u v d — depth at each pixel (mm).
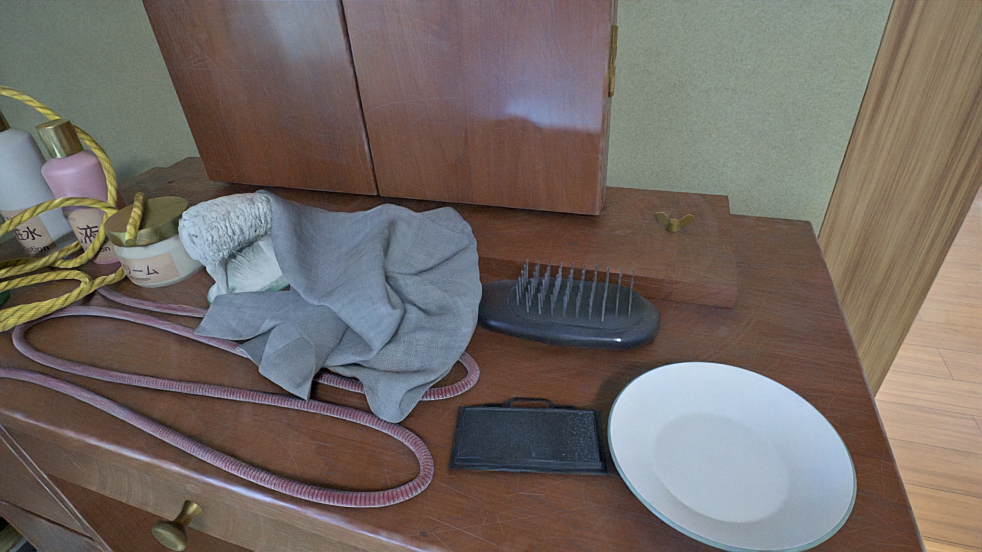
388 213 425
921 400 1040
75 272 466
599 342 334
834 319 355
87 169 449
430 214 480
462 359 341
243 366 358
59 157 441
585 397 314
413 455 288
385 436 300
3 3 653
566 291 339
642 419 279
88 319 417
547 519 251
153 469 301
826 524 215
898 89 403
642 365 333
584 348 349
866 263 486
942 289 1325
